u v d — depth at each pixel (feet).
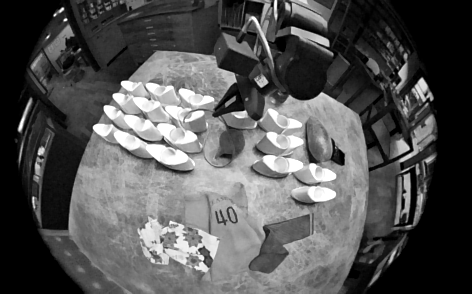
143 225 0.846
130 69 5.760
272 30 1.112
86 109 4.459
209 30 4.874
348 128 1.560
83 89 5.132
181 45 4.317
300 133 1.430
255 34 7.947
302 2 0.344
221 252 0.824
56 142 1.400
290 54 0.395
